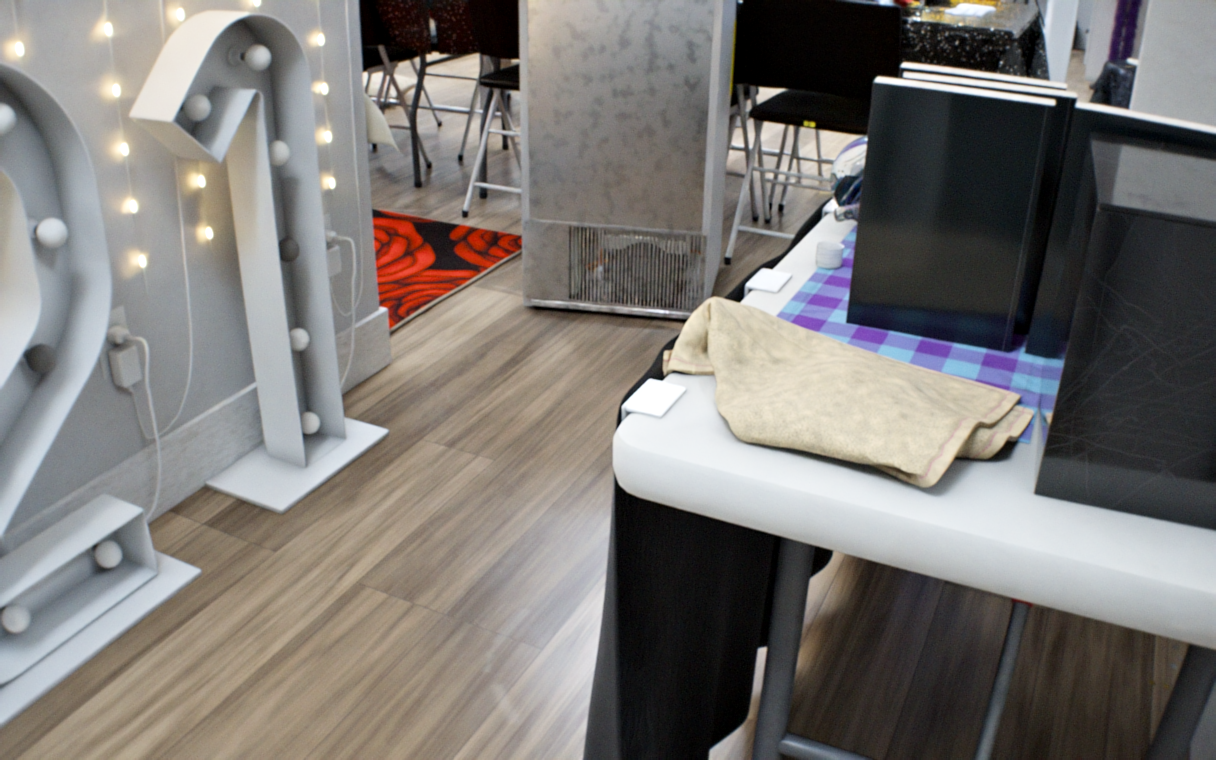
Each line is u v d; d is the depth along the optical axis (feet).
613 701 2.808
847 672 5.227
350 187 7.341
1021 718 4.935
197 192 6.032
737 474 2.299
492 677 5.132
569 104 8.300
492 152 13.878
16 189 4.342
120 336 5.578
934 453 2.231
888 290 2.929
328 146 6.962
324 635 5.353
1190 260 1.915
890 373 2.524
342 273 7.475
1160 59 5.149
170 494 6.283
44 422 4.879
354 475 6.738
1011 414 2.527
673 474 2.360
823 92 9.778
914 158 2.749
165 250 5.903
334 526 6.225
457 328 8.818
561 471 6.862
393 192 12.207
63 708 4.750
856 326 3.003
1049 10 12.703
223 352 6.532
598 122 8.328
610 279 8.908
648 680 3.239
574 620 5.541
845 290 3.247
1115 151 2.313
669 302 9.041
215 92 5.657
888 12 8.896
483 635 5.409
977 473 2.311
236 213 6.063
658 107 8.197
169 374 6.140
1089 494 2.186
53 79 4.933
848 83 9.564
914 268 2.873
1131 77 13.464
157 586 5.572
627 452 2.400
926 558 2.172
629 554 2.900
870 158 2.791
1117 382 2.065
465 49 11.252
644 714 3.277
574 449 7.115
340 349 7.572
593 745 2.976
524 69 8.230
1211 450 2.049
